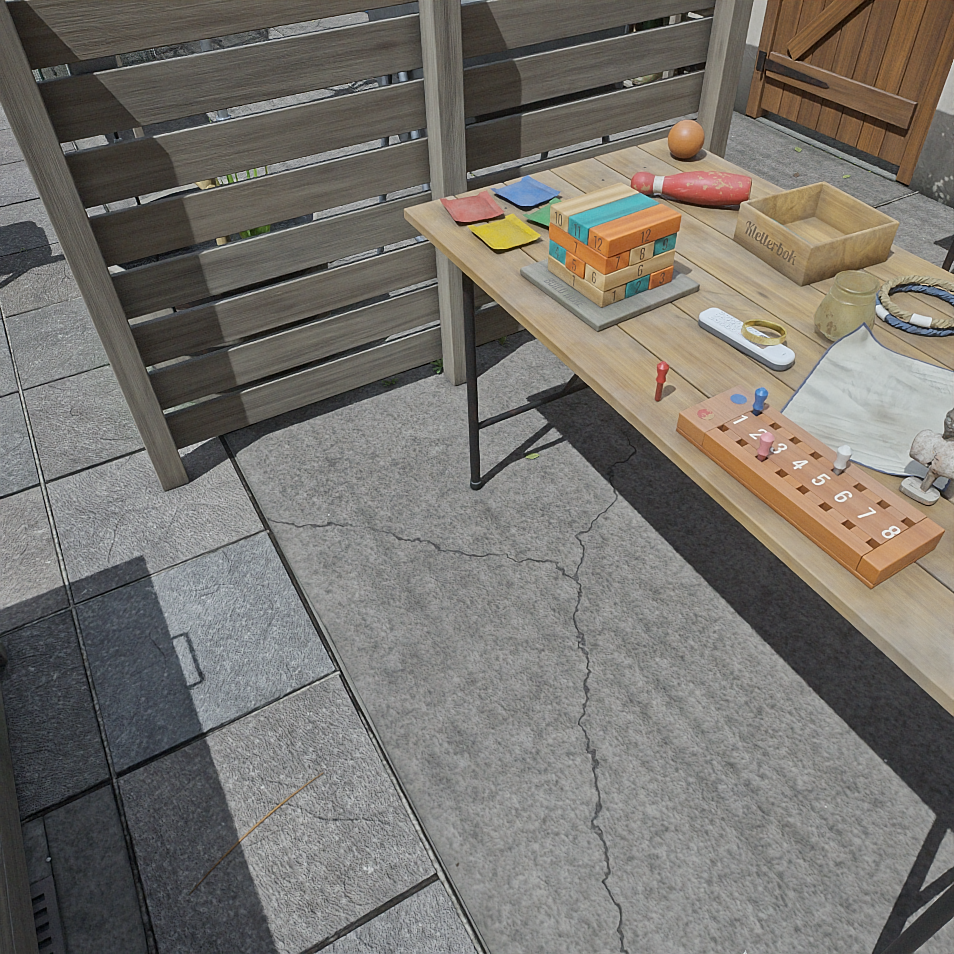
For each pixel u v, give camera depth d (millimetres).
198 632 1784
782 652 1704
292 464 2172
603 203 1318
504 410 2312
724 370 1203
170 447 2034
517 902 1364
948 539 953
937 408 1122
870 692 1631
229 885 1397
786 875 1384
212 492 2104
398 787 1518
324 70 1738
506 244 1477
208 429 2144
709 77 2230
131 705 1657
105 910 1373
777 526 975
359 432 2260
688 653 1708
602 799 1487
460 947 1317
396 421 2291
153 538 1992
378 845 1439
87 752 1585
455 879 1395
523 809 1478
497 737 1583
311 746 1580
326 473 2142
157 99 1612
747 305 1329
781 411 1129
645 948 1308
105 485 2135
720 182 1539
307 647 1747
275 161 1803
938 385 1159
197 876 1409
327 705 1644
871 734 1565
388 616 1801
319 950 1321
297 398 2227
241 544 1969
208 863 1424
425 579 1873
